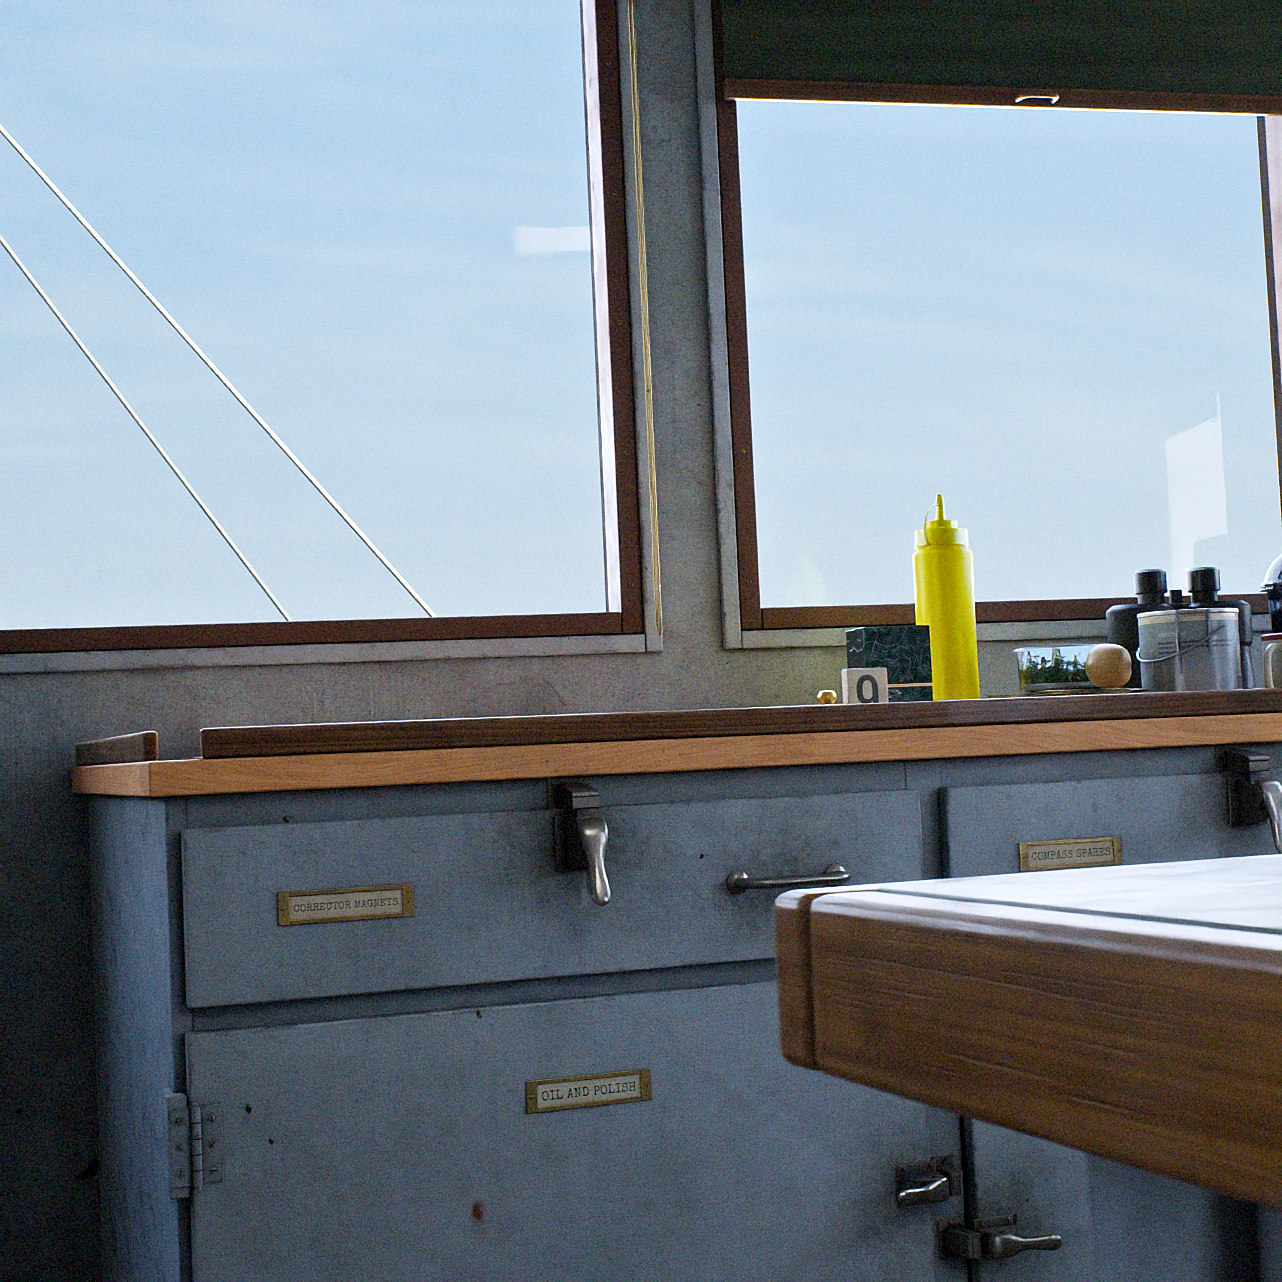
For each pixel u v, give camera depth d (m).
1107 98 2.613
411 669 2.405
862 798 1.939
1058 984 0.354
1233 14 2.671
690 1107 1.855
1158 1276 0.410
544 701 2.438
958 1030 0.387
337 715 2.382
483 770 1.804
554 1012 1.815
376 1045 1.756
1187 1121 0.321
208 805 1.736
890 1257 1.917
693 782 1.897
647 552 2.469
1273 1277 0.392
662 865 1.861
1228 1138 0.311
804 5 2.538
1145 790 2.053
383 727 1.777
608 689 2.456
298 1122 1.727
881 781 1.968
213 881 1.715
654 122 2.515
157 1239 1.824
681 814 1.871
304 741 1.751
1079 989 0.348
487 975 1.795
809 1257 1.888
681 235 2.513
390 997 1.781
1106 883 0.436
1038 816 2.007
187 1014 1.718
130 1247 2.010
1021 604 2.576
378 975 1.760
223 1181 1.700
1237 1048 0.309
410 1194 1.758
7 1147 2.271
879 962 0.416
